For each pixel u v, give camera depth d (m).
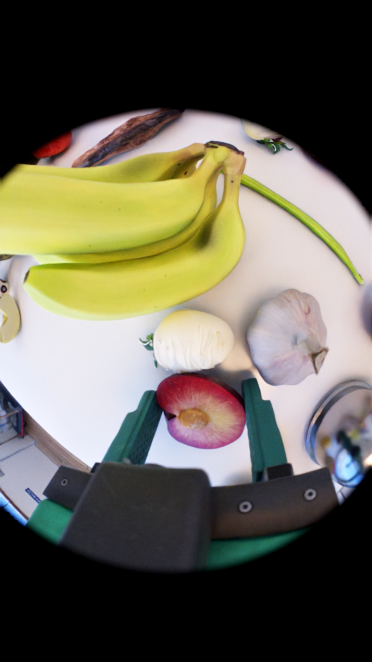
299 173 0.105
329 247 0.109
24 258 0.194
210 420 0.116
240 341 0.136
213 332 0.099
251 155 0.115
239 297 0.134
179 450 0.154
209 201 0.102
